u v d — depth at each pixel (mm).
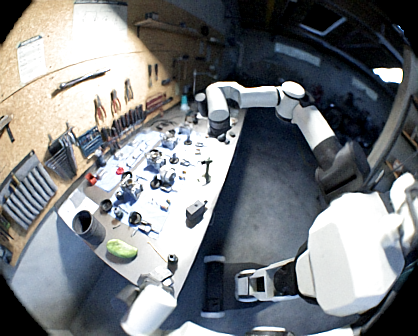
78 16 250
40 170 370
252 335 125
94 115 685
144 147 1034
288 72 5123
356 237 127
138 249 492
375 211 132
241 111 1763
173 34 1067
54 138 449
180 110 1632
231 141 1180
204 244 1329
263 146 2822
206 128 1319
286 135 3348
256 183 2036
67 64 371
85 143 671
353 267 98
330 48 2065
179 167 901
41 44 164
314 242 227
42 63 228
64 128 500
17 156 232
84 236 387
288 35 3860
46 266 324
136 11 562
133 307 140
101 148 787
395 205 74
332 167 268
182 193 752
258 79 5360
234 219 1579
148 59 945
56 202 504
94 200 632
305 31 2910
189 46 1435
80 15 256
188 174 861
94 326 363
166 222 614
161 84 1253
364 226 123
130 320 114
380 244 80
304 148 2958
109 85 712
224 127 550
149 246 512
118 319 548
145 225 584
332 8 1060
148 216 623
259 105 435
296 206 1722
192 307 809
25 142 273
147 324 116
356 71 3280
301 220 1543
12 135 187
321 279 158
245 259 1207
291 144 3022
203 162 754
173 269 451
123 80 808
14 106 164
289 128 3733
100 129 766
